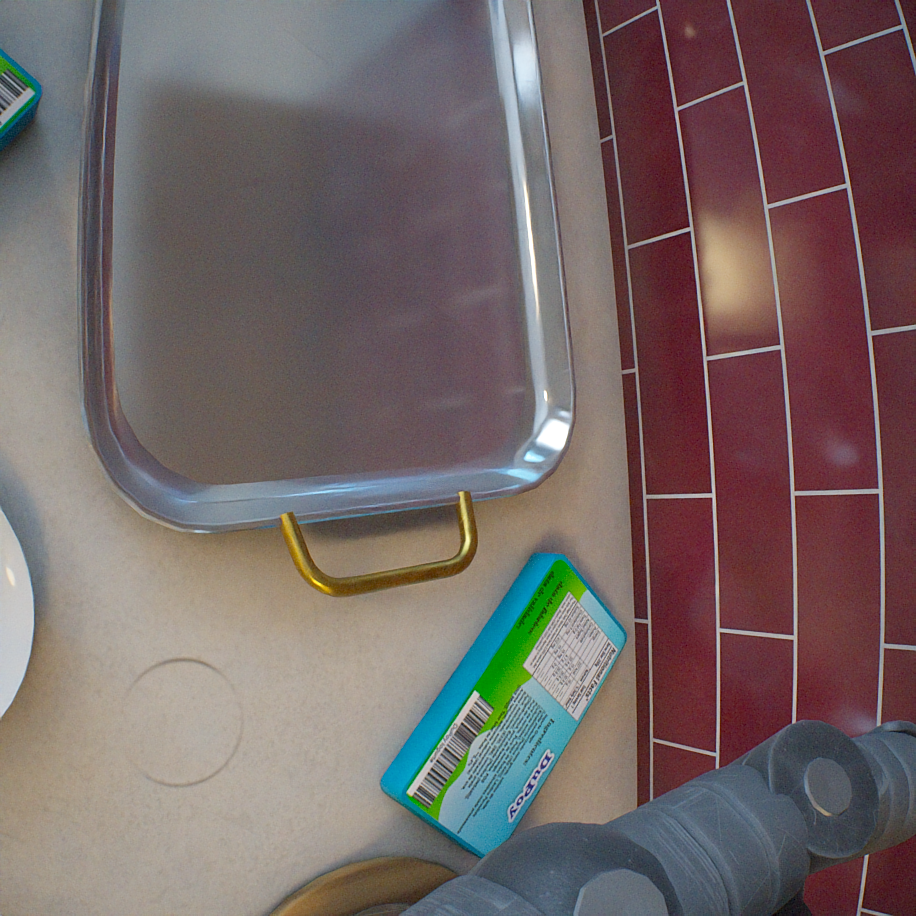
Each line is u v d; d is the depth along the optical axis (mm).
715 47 392
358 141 354
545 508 421
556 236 407
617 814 449
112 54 276
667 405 439
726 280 402
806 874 93
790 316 373
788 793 98
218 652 304
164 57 292
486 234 401
